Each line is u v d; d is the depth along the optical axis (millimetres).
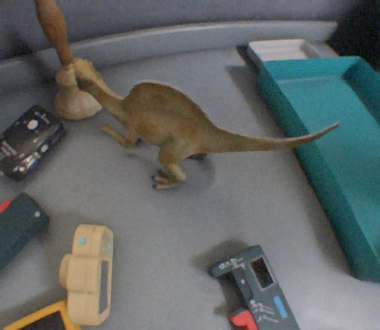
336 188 232
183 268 224
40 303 192
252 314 188
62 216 235
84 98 281
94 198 249
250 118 320
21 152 237
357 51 563
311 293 218
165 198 257
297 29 395
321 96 359
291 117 282
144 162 274
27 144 243
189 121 183
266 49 395
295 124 278
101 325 190
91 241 176
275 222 254
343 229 232
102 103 202
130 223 240
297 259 235
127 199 252
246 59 384
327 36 437
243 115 322
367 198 276
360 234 208
